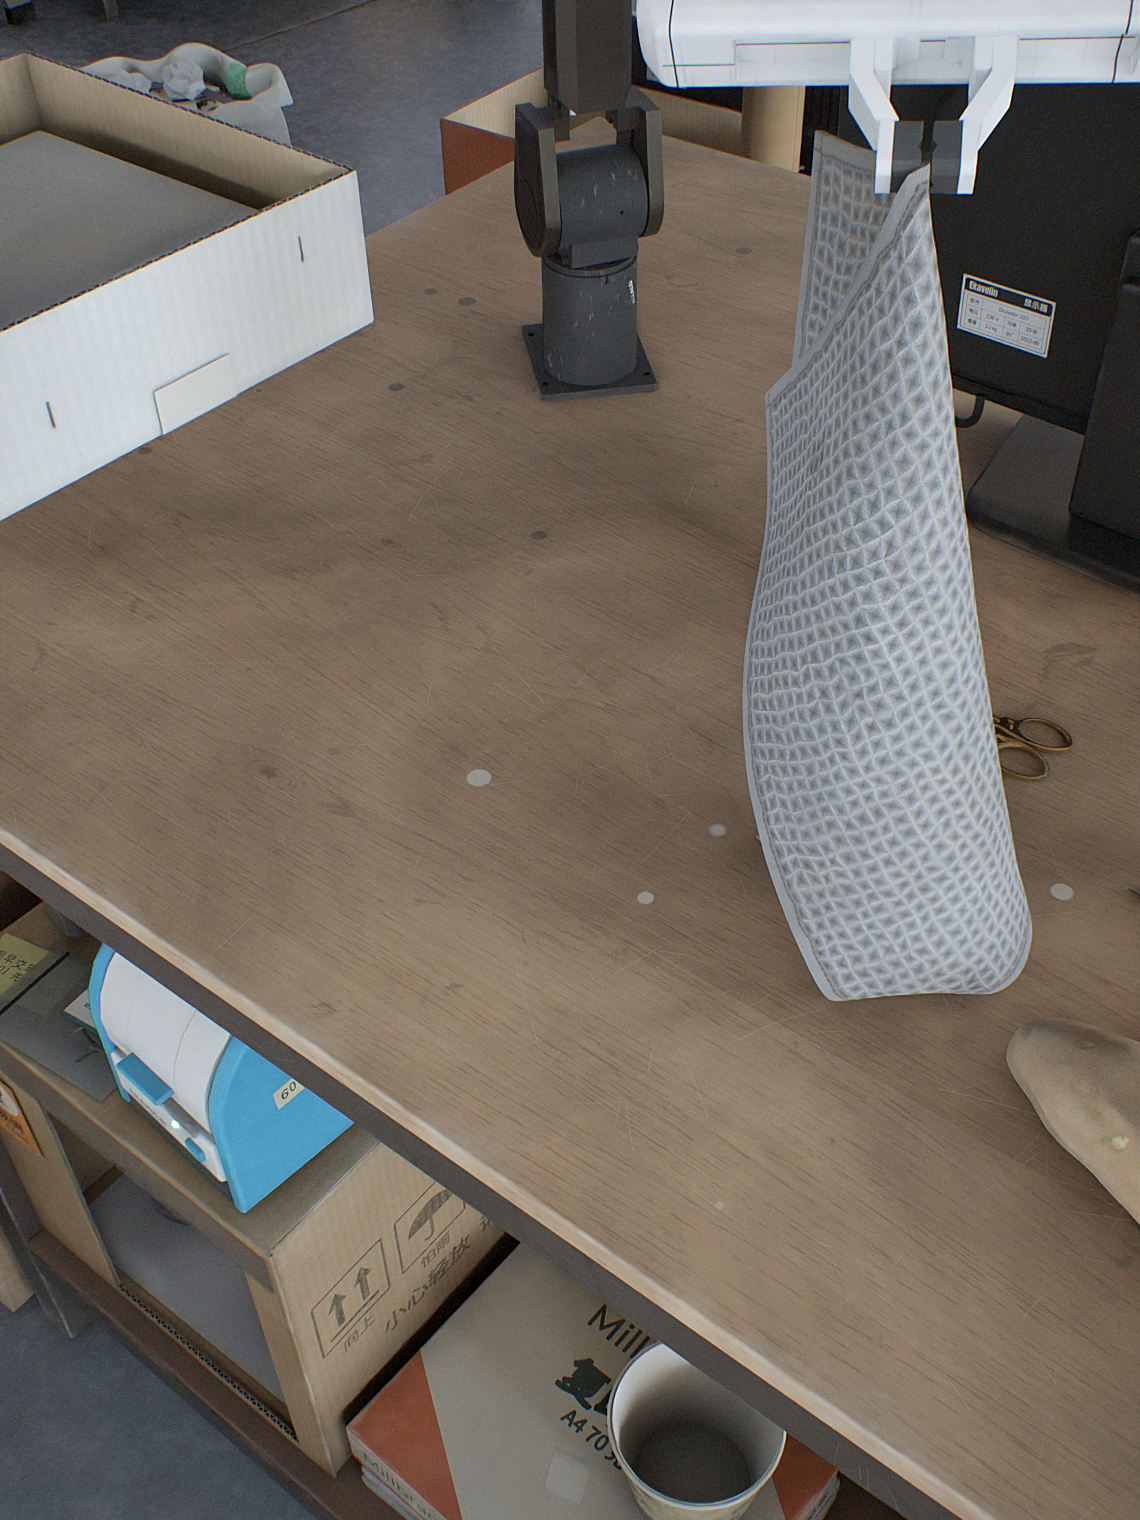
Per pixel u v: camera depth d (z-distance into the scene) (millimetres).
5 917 1316
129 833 790
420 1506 1166
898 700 607
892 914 662
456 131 1854
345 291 843
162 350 767
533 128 971
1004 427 1045
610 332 1062
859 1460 592
